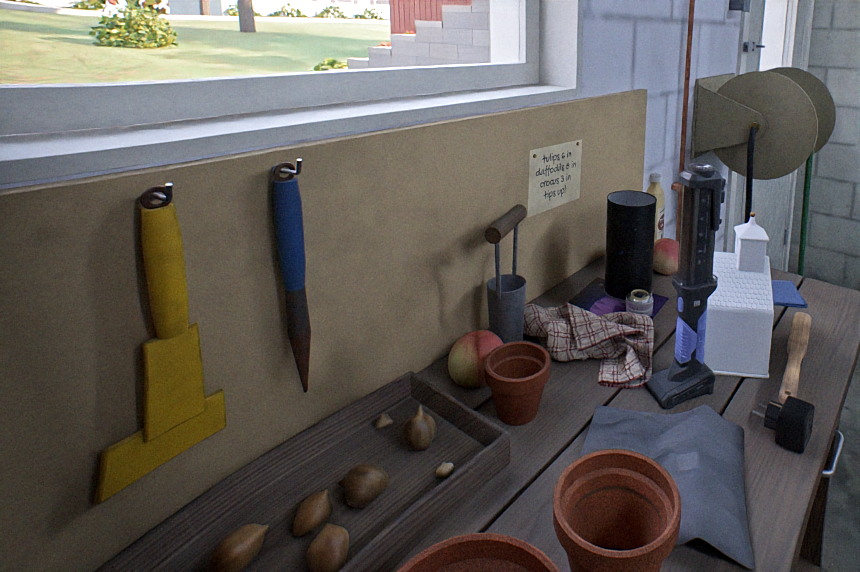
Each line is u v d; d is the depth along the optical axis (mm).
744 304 822
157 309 499
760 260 843
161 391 519
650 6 1341
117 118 571
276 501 583
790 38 2629
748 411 758
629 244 1023
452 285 856
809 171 1705
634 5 1273
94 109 557
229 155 572
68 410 494
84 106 551
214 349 568
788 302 1061
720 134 1621
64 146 499
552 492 613
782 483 633
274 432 635
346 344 706
